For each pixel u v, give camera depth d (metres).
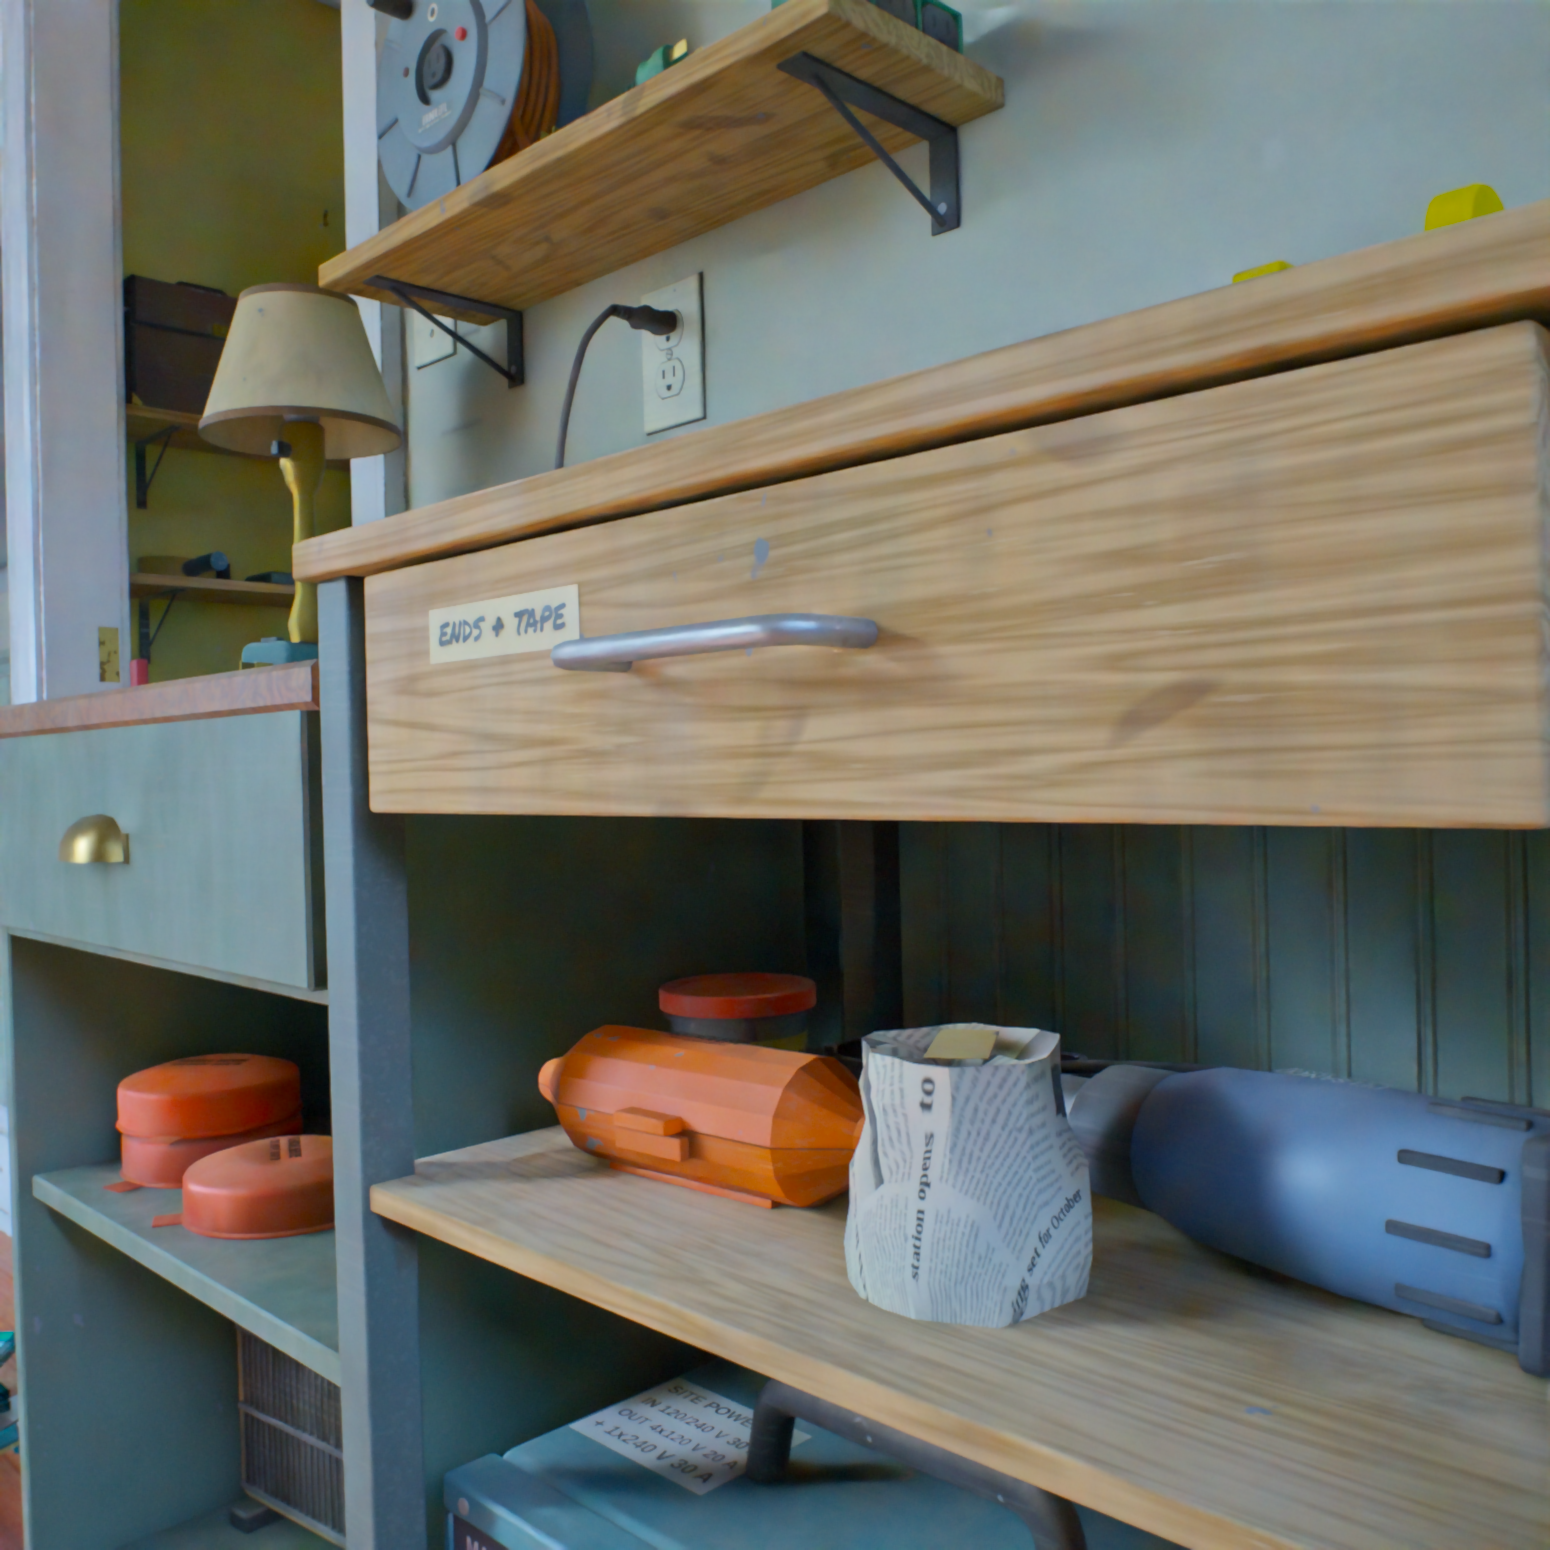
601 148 0.924
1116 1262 0.509
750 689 0.435
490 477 1.294
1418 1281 0.424
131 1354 1.179
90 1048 1.160
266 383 1.150
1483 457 0.283
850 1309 0.472
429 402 1.366
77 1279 1.149
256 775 0.744
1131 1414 0.391
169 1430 1.201
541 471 1.237
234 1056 1.174
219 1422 1.232
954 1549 0.584
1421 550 0.292
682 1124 0.590
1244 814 0.321
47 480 2.181
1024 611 0.363
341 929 0.633
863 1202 0.481
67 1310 1.143
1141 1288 0.484
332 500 3.050
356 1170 0.628
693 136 0.910
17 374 2.190
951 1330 0.453
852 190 0.973
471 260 1.122
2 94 2.207
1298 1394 0.400
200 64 2.850
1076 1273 0.471
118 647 2.255
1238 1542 0.334
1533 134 0.665
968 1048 0.485
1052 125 0.856
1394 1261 0.428
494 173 0.989
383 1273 0.631
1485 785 0.284
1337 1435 0.375
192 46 2.838
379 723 0.597
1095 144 0.835
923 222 0.929
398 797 0.587
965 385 0.370
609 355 1.167
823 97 0.860
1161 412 0.334
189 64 2.833
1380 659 0.298
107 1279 1.167
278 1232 0.961
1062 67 0.850
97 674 2.232
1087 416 0.350
